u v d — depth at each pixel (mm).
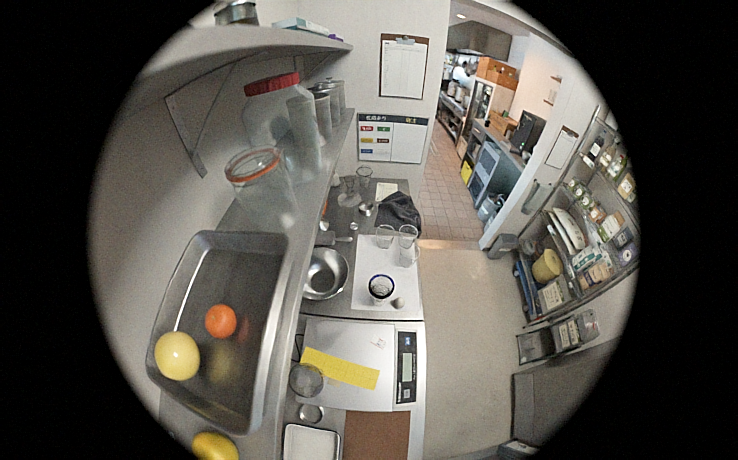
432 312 1516
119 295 126
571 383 462
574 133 686
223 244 315
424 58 640
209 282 277
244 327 237
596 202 720
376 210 1061
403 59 660
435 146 3333
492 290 1601
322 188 452
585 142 694
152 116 154
